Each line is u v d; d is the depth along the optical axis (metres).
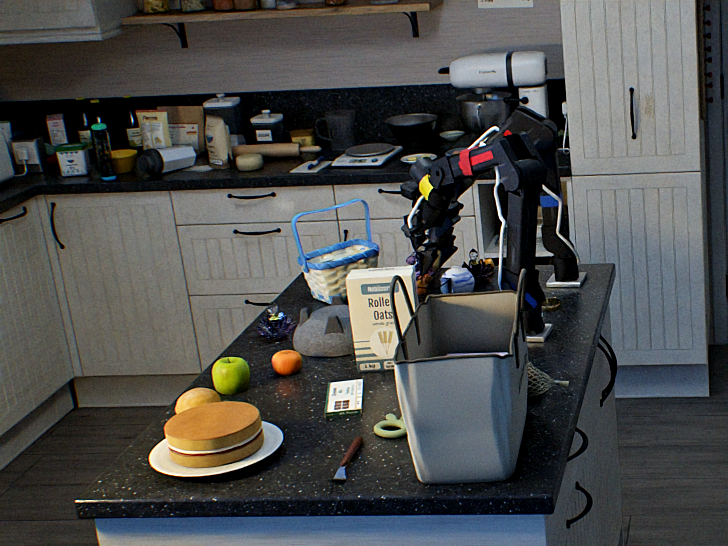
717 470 4.252
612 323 4.685
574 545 2.624
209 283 4.787
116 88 5.191
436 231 3.170
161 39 5.104
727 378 4.972
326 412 2.567
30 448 4.760
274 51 5.075
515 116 3.107
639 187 4.501
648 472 4.268
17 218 4.612
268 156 4.873
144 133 4.884
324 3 4.925
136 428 4.870
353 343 2.888
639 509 4.035
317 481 2.307
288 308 3.221
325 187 4.615
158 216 4.716
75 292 4.853
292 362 2.783
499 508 2.219
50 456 4.683
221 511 2.276
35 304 4.714
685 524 3.929
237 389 2.710
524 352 2.403
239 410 2.435
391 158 4.770
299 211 4.656
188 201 4.684
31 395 4.680
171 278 4.797
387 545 2.290
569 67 4.382
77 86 5.204
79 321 4.893
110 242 4.772
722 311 5.254
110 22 4.833
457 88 5.038
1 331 4.497
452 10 4.952
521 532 2.254
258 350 2.953
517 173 2.747
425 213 3.051
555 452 2.358
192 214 4.700
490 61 4.645
